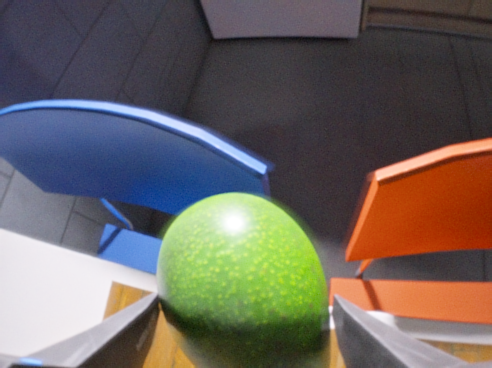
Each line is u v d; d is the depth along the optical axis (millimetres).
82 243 772
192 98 1319
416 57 1150
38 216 620
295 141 1119
